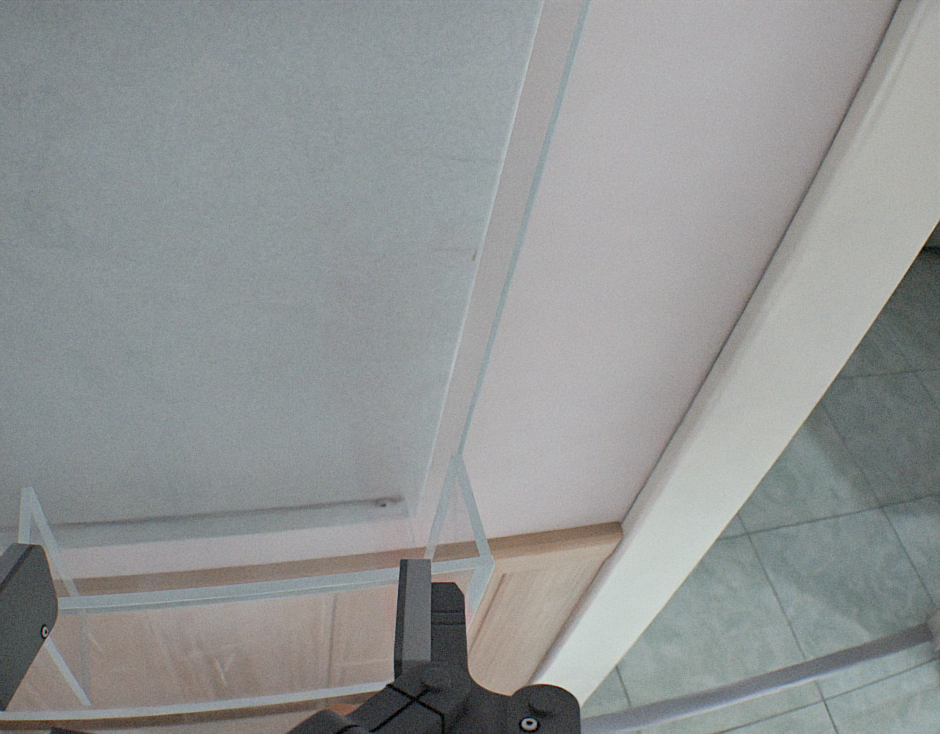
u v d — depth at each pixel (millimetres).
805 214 314
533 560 473
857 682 1537
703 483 449
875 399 2126
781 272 332
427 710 131
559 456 417
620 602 552
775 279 336
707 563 1679
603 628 584
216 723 546
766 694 1492
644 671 1488
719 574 1665
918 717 1495
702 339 373
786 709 1475
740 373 375
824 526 1800
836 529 1800
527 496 440
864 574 1726
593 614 556
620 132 273
